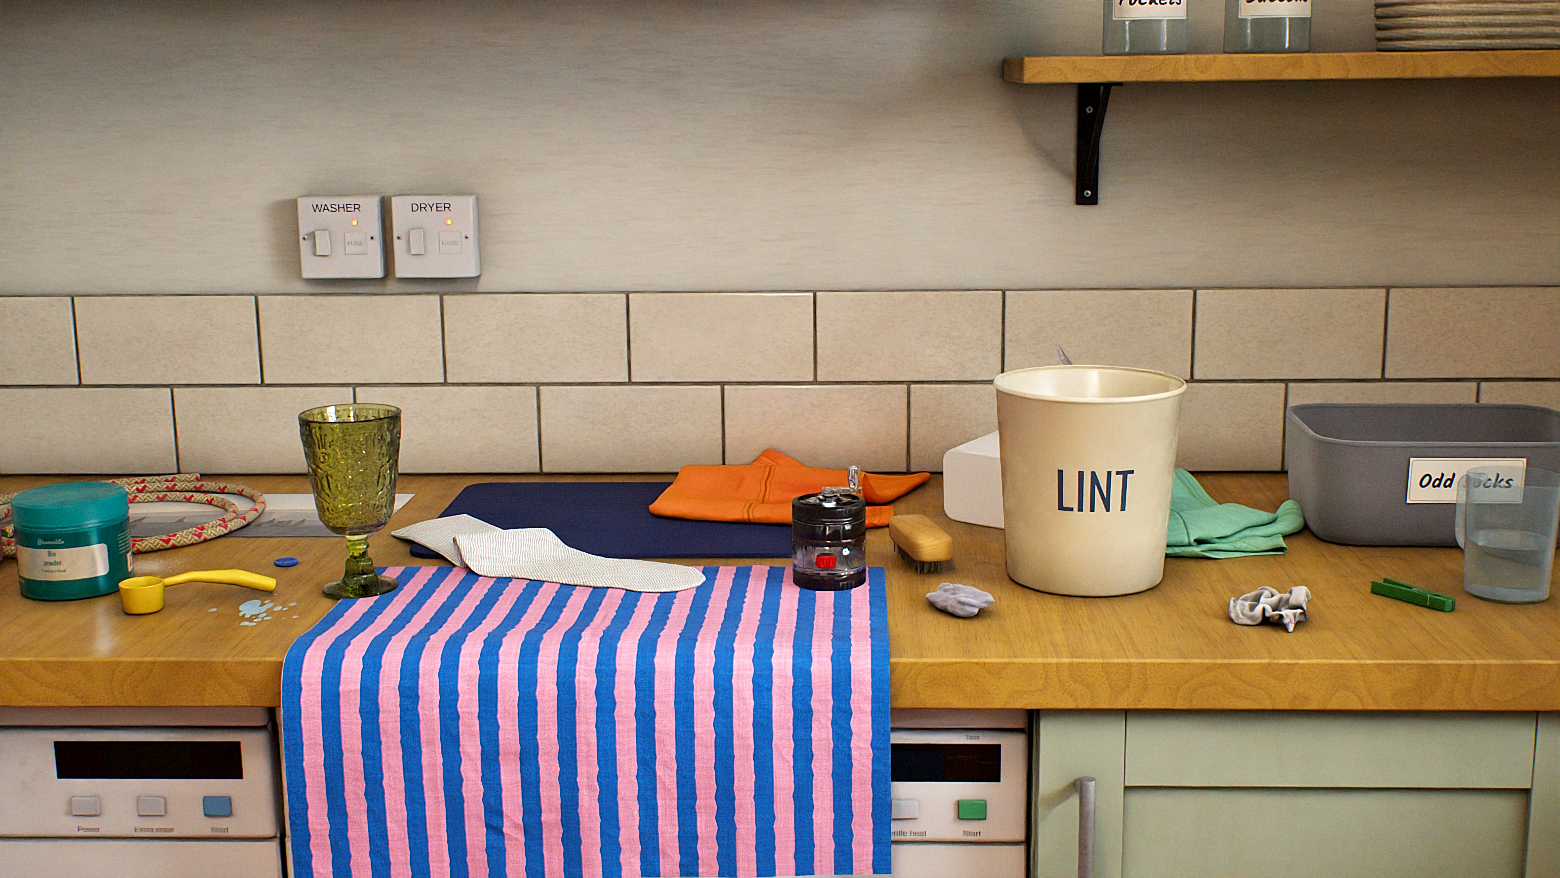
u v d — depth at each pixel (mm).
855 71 1858
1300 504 1707
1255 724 1356
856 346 1908
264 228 1916
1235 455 1915
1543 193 1856
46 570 1502
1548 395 1889
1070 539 1472
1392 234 1871
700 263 1905
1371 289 1874
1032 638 1381
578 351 1921
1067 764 1368
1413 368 1889
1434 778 1359
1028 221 1883
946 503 1739
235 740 1419
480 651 1353
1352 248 1875
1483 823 1373
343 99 1885
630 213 1897
